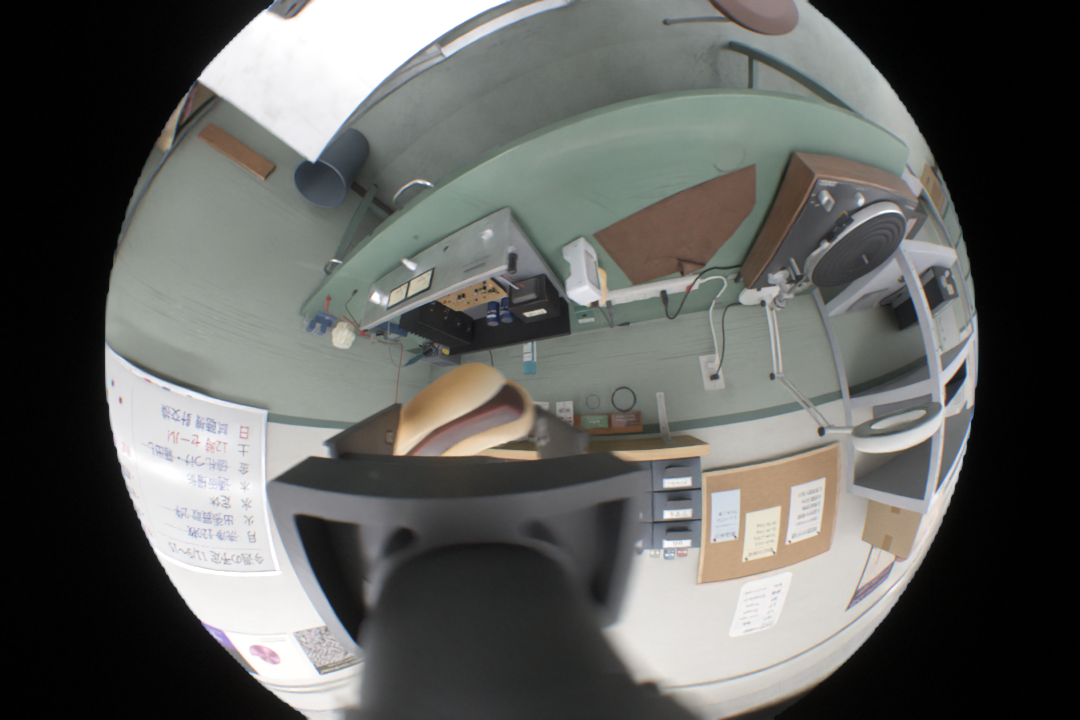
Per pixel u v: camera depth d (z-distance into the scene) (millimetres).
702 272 478
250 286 432
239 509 260
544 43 395
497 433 138
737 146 197
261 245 454
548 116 674
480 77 503
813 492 374
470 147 783
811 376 493
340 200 653
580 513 63
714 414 624
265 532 309
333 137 156
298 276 608
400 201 997
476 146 782
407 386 1055
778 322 589
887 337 314
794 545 342
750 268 397
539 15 291
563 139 233
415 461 63
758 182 240
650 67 438
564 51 423
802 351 527
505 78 517
